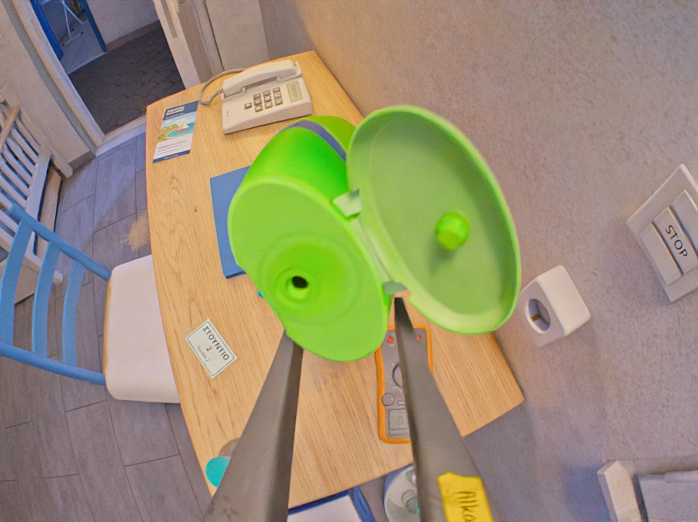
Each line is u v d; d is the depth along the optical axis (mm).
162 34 2515
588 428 340
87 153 1717
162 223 629
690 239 159
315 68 837
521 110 306
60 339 1271
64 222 1567
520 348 471
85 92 2184
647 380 234
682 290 176
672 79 131
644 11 121
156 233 619
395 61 510
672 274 181
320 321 101
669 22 106
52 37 2422
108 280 915
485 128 378
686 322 181
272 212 87
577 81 220
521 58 269
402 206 84
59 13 2870
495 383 494
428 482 69
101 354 1251
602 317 289
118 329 845
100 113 1998
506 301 83
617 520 251
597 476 324
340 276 94
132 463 1057
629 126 190
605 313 283
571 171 275
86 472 1010
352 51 655
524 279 414
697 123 126
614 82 184
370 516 845
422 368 100
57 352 1243
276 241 91
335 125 148
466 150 67
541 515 501
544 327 352
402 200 83
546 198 324
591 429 334
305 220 88
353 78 717
